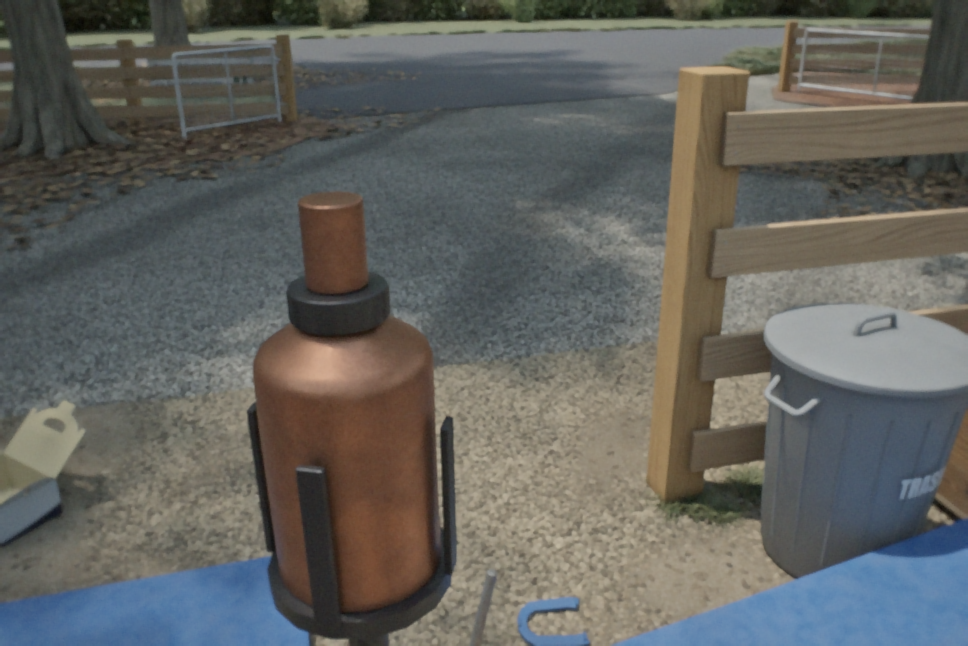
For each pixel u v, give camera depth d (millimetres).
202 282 4615
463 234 5433
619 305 4229
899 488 2055
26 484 2673
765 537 2387
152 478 2798
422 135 8850
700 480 2634
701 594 2243
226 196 6433
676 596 2237
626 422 3120
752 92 12004
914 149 2326
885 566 2038
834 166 7302
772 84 12923
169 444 3002
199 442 3008
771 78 13700
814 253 2376
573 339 3847
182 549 2441
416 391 335
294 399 319
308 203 318
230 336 3904
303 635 2011
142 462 2889
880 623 1886
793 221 5660
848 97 11394
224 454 2936
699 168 2206
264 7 31873
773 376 2215
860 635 1867
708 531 2504
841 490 2092
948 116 2312
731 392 3339
